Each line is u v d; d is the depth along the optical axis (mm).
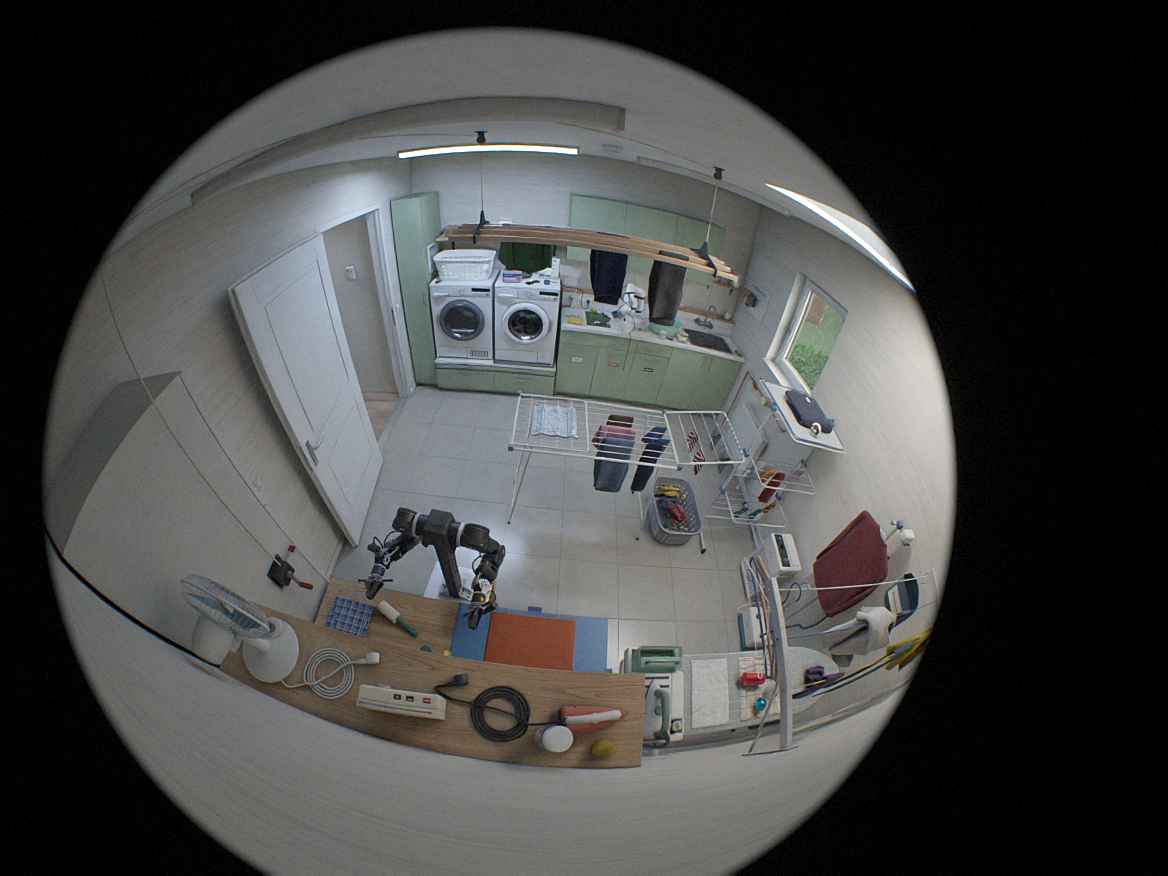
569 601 2444
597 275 1551
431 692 824
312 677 823
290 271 1474
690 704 1192
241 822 68
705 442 3498
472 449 3398
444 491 3078
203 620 600
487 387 3853
